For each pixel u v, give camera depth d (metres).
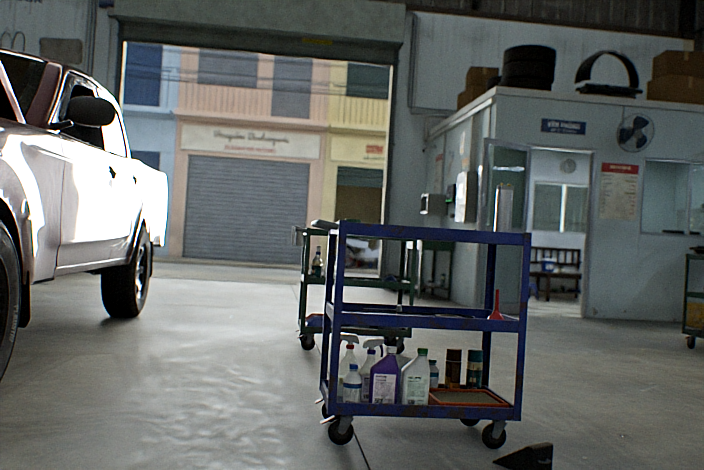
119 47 10.929
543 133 8.242
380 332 4.605
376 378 2.522
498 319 2.584
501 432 2.568
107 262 4.648
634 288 8.379
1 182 2.677
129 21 10.962
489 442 2.566
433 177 11.150
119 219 4.715
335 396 2.456
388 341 4.962
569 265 11.898
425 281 11.254
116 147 5.458
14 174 2.796
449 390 2.780
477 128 8.740
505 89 8.154
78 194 3.772
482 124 8.671
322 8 10.970
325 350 2.870
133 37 10.973
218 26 10.890
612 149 8.346
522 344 2.540
